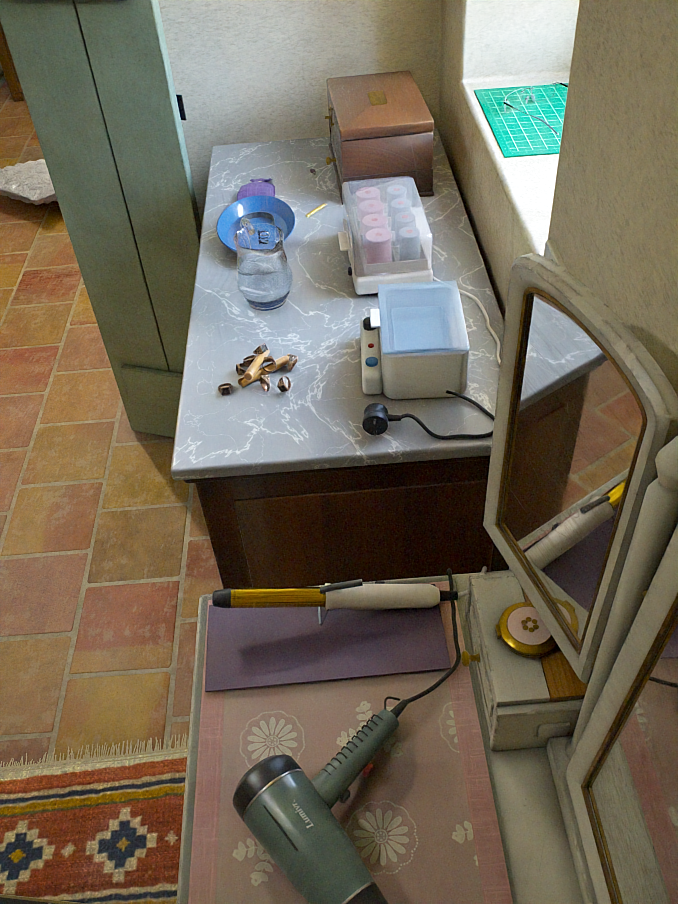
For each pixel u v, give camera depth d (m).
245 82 1.845
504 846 0.866
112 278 2.067
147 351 2.217
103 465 2.402
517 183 1.313
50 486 2.354
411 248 1.351
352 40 1.793
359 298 1.388
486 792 0.908
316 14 1.751
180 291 2.030
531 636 0.916
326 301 1.388
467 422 1.155
